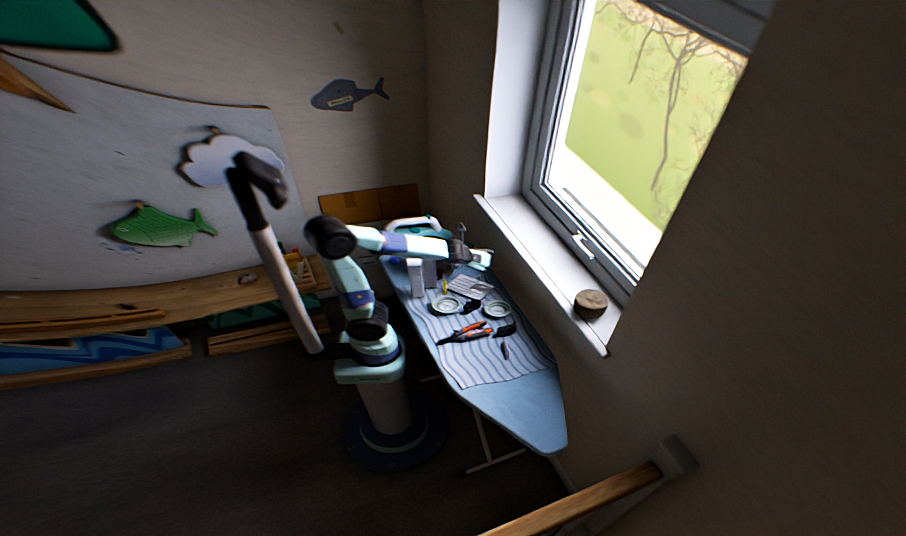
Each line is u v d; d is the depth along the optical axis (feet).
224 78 5.177
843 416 2.496
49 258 6.048
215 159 5.583
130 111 5.124
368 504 6.398
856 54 1.812
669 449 3.892
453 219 7.221
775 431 2.981
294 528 5.983
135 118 5.167
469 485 6.837
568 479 6.894
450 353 4.957
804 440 2.797
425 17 5.362
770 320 2.699
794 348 2.624
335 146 6.347
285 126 5.778
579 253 5.253
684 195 2.919
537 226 5.590
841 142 1.965
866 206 1.986
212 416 6.783
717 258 2.875
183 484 6.072
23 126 5.127
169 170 5.581
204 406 6.861
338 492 6.427
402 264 5.742
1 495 5.903
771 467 3.130
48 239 5.878
